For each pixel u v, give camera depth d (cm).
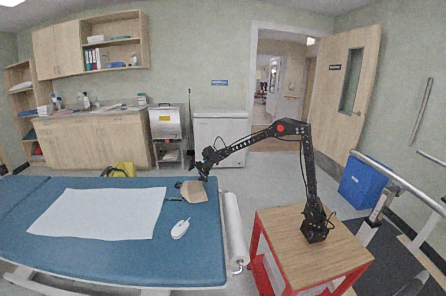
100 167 234.5
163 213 81.9
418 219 117.8
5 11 99.5
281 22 217.0
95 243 61.4
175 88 247.0
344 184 189.0
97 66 196.1
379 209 72.2
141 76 234.1
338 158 218.8
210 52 229.6
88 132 203.2
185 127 274.5
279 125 64.5
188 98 255.3
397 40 126.4
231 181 222.6
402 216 135.9
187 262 58.7
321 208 68.6
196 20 208.7
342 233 74.1
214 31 217.4
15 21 132.7
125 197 90.8
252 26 216.0
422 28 95.8
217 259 60.5
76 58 183.9
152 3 191.8
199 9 202.4
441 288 69.3
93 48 203.6
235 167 258.4
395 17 120.1
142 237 67.0
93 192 92.3
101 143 211.7
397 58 131.9
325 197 191.9
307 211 68.9
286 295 56.7
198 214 82.6
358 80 173.6
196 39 220.1
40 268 47.1
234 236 77.8
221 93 256.5
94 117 196.0
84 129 200.8
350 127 194.6
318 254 64.7
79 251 56.5
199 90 251.7
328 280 56.4
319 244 69.4
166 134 222.0
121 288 93.7
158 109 207.6
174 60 229.7
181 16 204.4
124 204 85.4
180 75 239.7
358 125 181.6
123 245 62.7
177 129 220.5
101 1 166.8
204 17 207.9
